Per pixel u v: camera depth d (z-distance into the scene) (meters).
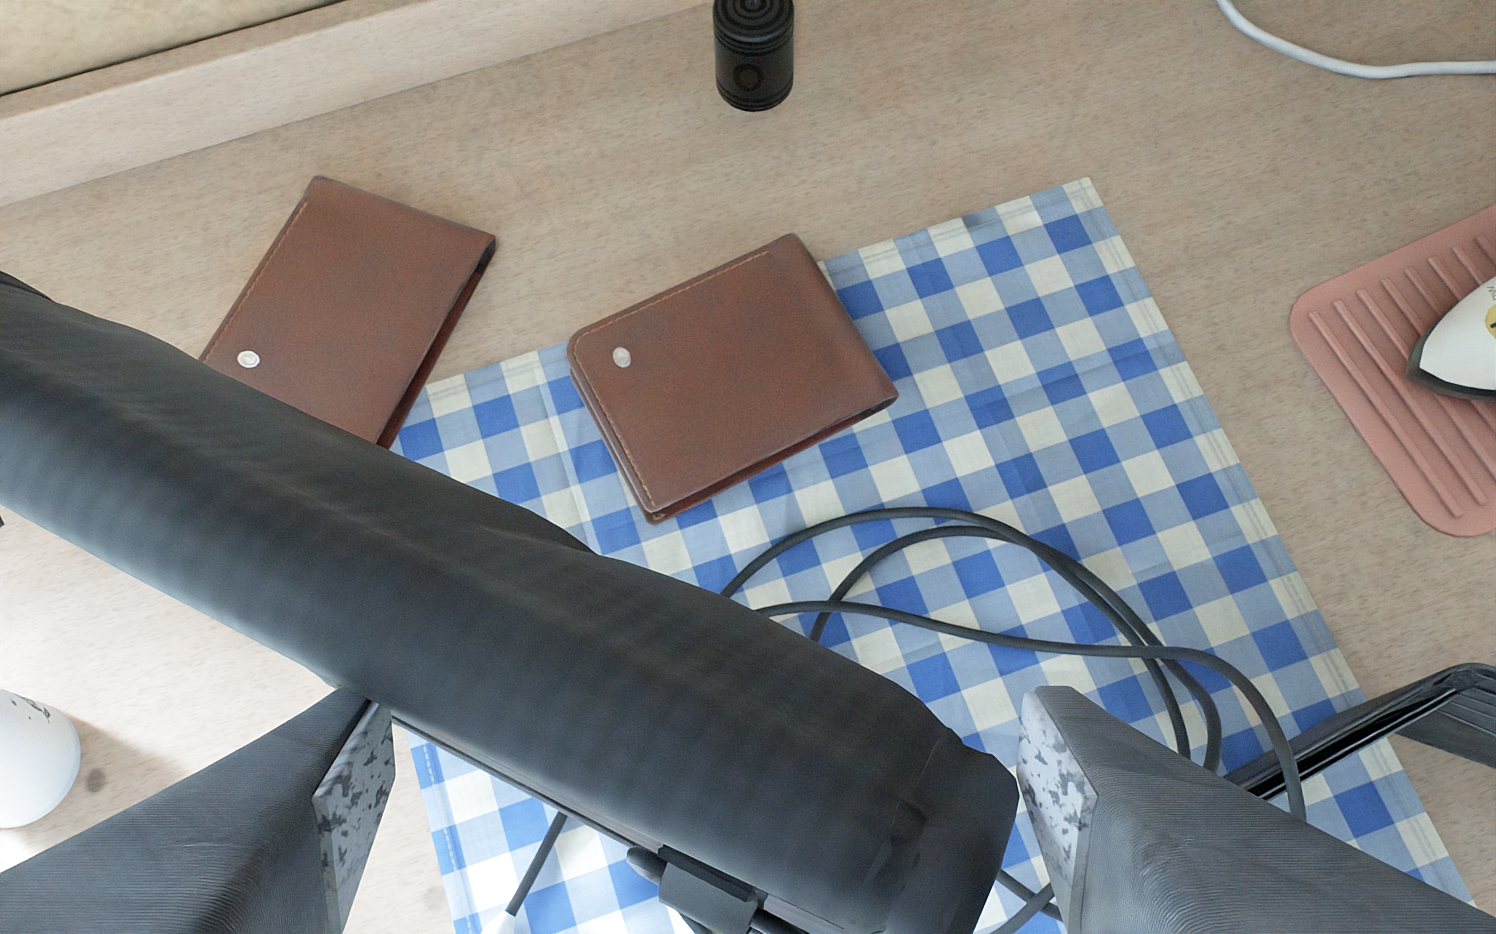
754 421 0.519
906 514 0.513
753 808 0.105
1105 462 0.525
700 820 0.105
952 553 0.511
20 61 0.534
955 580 0.507
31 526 0.524
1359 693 0.487
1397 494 0.518
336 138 0.592
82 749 0.489
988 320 0.550
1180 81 0.596
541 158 0.586
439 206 0.578
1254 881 0.093
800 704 0.118
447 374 0.546
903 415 0.534
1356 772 0.477
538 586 0.124
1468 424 0.526
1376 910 0.090
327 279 0.548
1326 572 0.507
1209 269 0.558
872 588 0.506
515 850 0.472
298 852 0.102
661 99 0.597
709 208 0.575
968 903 0.101
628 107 0.596
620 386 0.526
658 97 0.598
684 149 0.587
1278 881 0.093
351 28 0.557
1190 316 0.550
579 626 0.117
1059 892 0.115
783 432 0.518
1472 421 0.526
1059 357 0.543
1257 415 0.532
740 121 0.592
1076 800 0.110
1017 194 0.575
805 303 0.538
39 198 0.583
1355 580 0.505
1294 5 0.611
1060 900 0.114
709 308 0.538
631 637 0.120
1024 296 0.554
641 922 0.461
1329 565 0.508
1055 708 0.123
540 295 0.560
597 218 0.574
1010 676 0.492
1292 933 0.087
